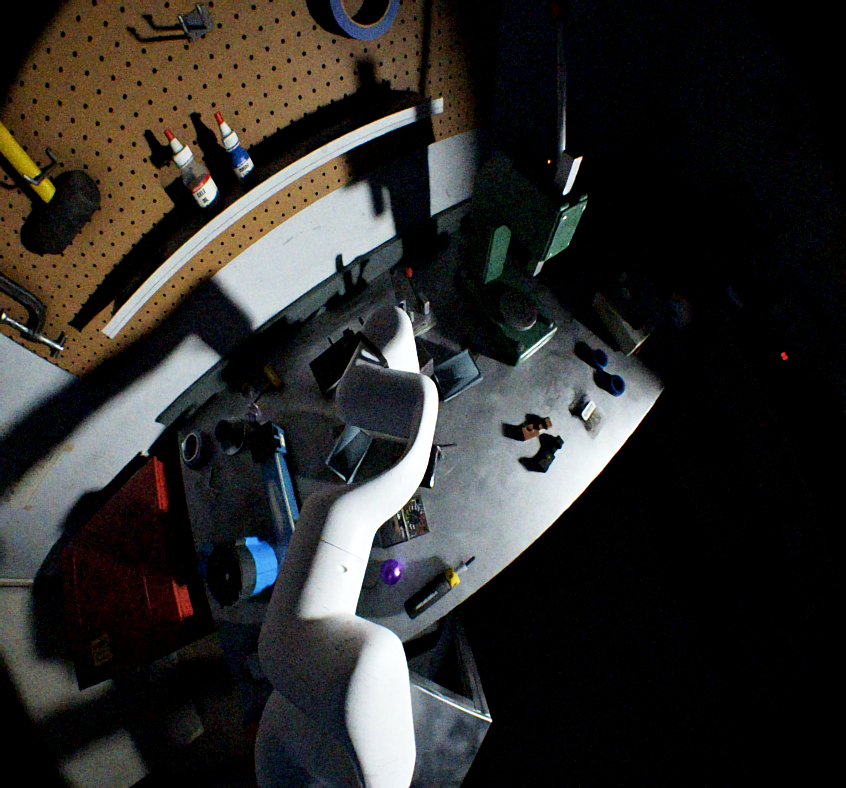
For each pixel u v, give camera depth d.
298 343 0.665
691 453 0.989
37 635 0.410
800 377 0.381
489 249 0.520
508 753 0.863
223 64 0.217
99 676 0.354
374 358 0.344
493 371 0.585
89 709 0.463
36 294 0.200
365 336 0.344
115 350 0.367
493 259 0.547
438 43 0.330
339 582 0.206
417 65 0.349
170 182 0.276
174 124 0.229
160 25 0.139
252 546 0.447
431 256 0.713
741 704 0.583
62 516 0.484
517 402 0.557
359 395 0.321
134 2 0.103
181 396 0.576
